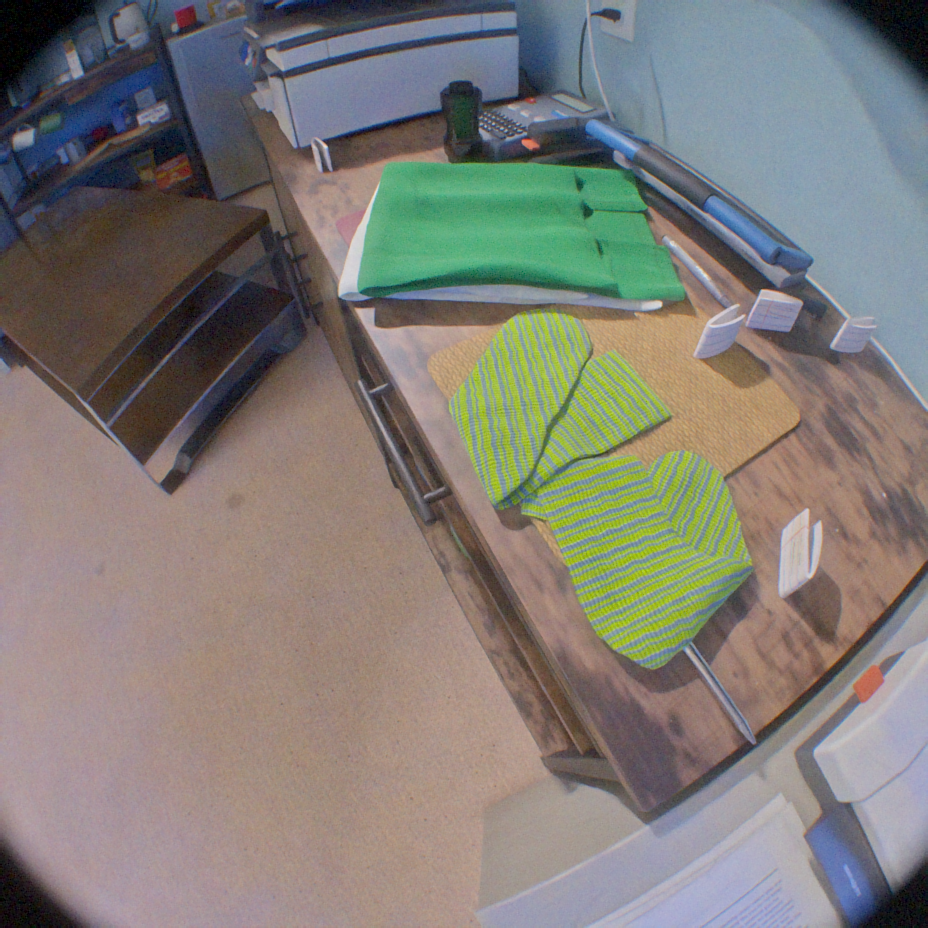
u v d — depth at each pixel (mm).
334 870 790
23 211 1400
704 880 234
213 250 1019
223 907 722
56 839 740
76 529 1173
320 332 1474
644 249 474
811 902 208
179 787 860
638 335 430
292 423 1314
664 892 235
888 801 196
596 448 370
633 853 255
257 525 1173
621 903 237
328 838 826
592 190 542
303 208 559
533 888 248
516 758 910
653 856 252
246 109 796
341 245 513
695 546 334
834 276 465
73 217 1250
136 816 811
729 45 404
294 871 784
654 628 292
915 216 327
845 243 428
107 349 885
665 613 296
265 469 1248
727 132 494
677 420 385
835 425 384
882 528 334
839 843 210
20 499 1225
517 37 610
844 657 330
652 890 238
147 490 1228
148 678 982
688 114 531
